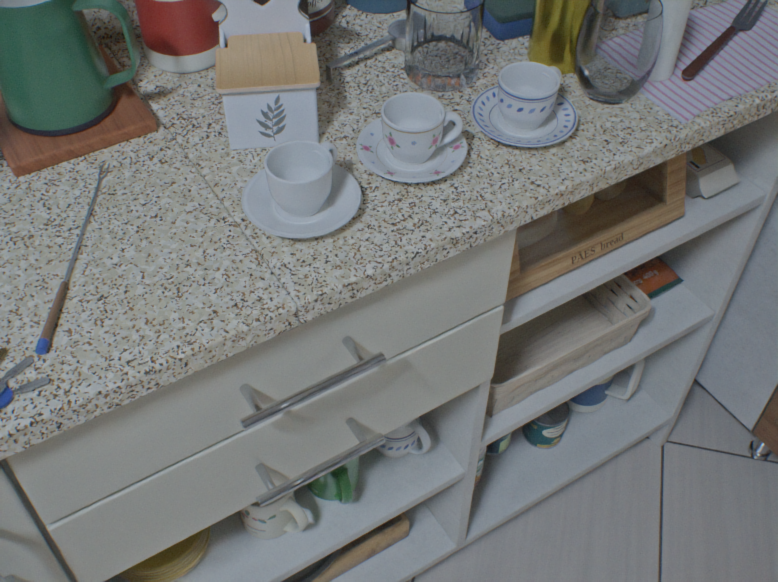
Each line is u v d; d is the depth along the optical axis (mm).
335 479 1195
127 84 940
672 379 1580
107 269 774
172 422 791
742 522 1597
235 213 826
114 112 905
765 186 1222
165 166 872
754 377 1511
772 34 1048
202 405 799
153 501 856
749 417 1563
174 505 880
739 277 1448
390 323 880
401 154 846
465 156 859
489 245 886
